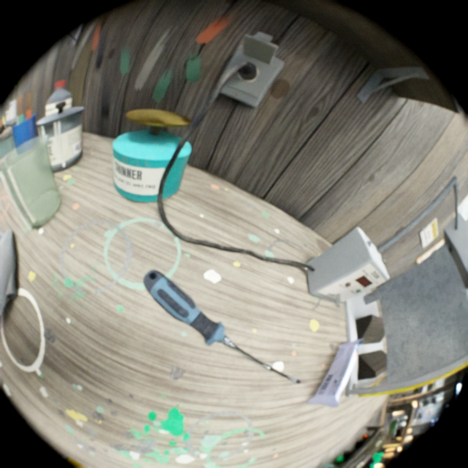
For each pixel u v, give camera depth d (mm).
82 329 99
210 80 200
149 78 183
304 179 354
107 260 156
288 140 287
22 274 68
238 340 178
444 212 180
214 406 114
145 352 124
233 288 219
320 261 288
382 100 113
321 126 238
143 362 116
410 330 122
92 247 152
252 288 233
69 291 110
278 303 238
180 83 205
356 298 351
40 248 102
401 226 339
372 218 369
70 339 84
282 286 262
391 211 320
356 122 194
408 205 273
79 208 164
